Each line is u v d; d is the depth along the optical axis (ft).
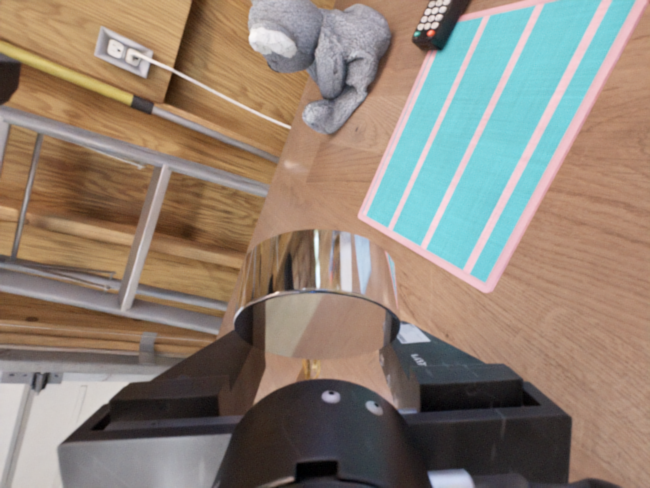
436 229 1.194
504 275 0.973
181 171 2.832
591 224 0.826
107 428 0.352
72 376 3.532
